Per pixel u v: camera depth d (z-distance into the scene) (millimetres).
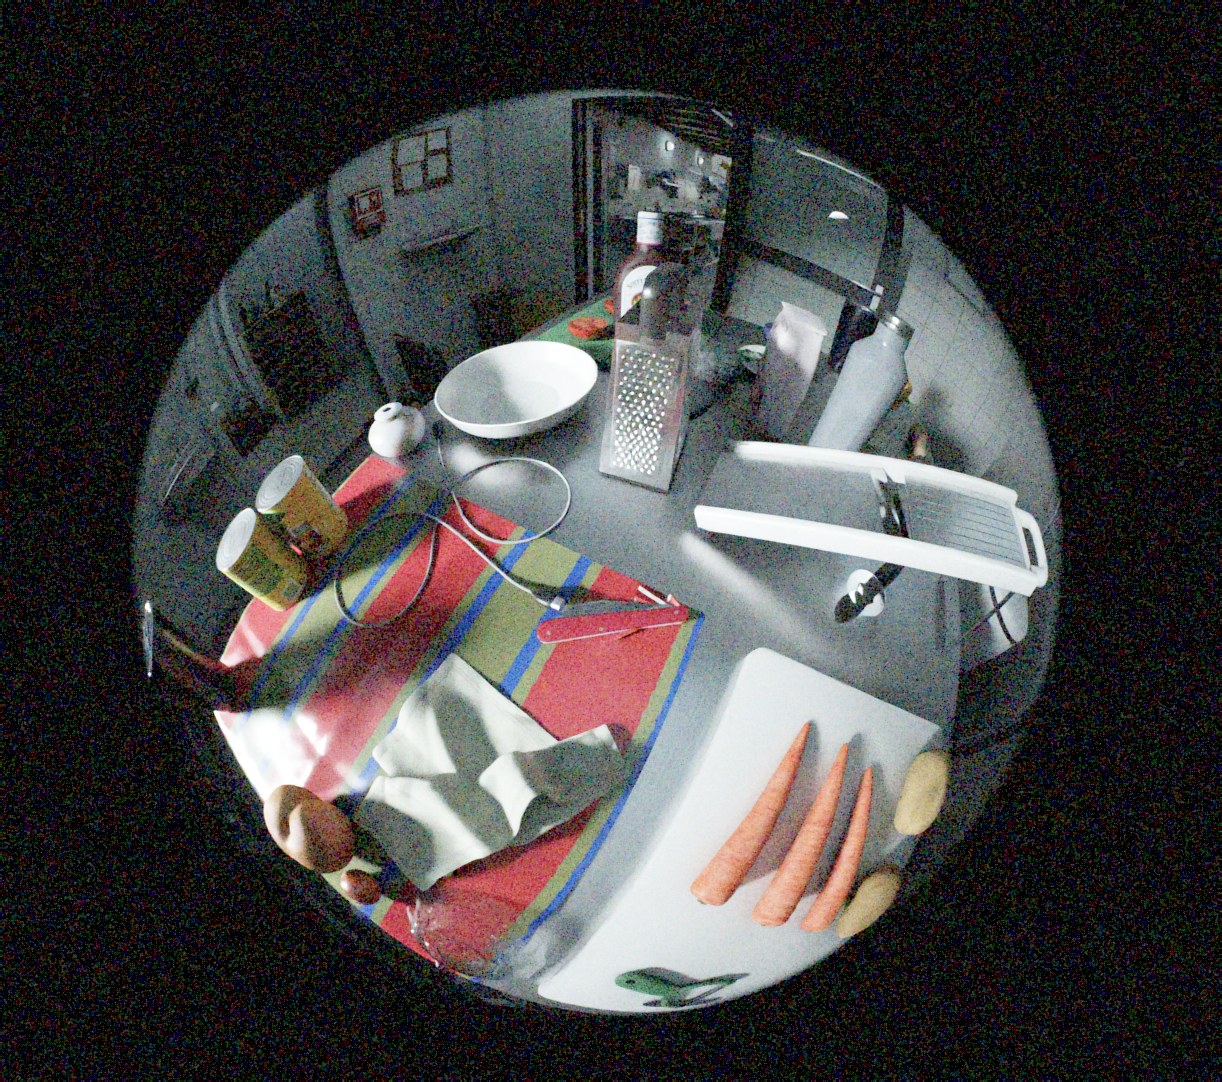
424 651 276
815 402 485
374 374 1719
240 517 232
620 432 324
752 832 172
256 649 259
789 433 432
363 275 1147
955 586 303
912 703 237
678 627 291
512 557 325
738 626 291
